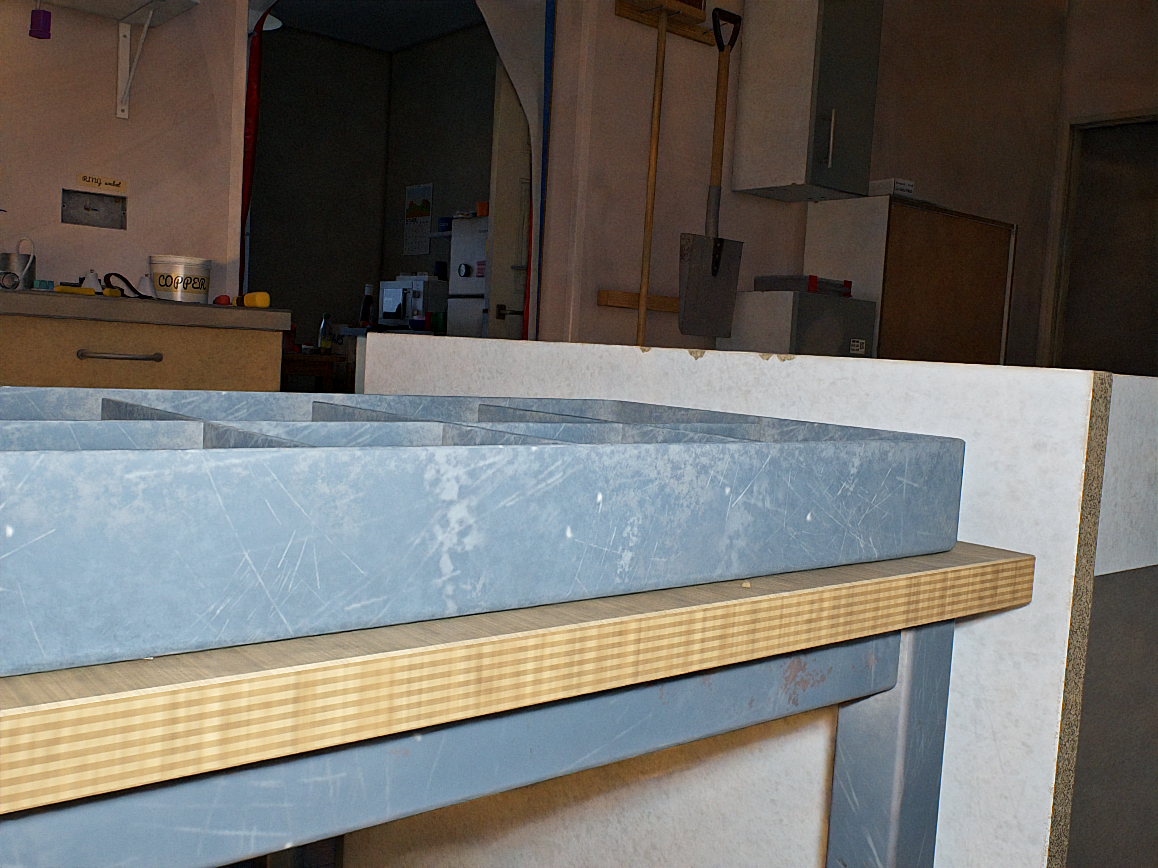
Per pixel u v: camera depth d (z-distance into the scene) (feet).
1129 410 1.773
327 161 21.662
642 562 0.967
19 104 7.183
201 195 8.005
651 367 1.946
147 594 0.689
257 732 0.693
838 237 11.932
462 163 20.330
